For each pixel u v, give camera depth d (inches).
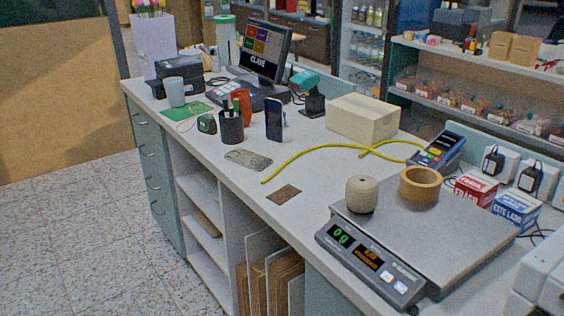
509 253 35.75
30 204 103.34
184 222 75.73
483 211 37.31
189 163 72.81
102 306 75.12
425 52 112.83
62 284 79.88
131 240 90.98
